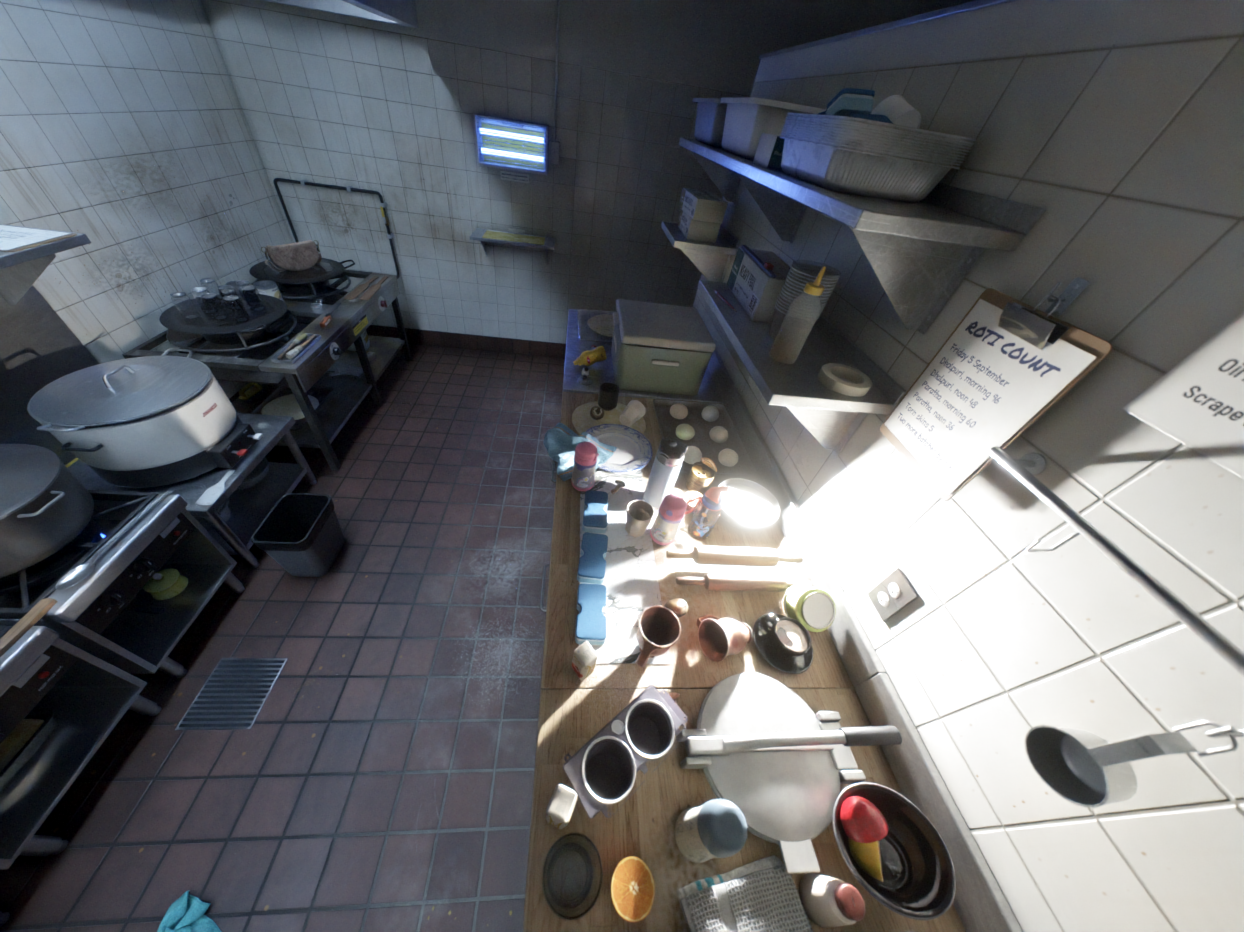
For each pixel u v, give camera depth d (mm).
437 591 1900
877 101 991
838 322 1085
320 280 2461
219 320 1963
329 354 2167
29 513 1089
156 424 1443
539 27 2279
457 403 3017
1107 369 539
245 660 1587
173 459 1534
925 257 732
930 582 773
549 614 958
